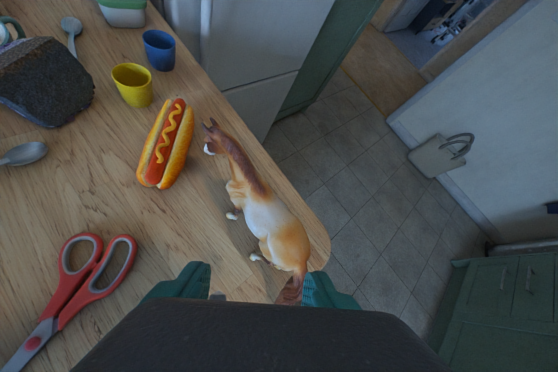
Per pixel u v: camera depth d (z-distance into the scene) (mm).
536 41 1357
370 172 1846
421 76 3131
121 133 321
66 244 237
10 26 329
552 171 1570
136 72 336
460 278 1604
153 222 287
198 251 292
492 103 1631
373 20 3238
